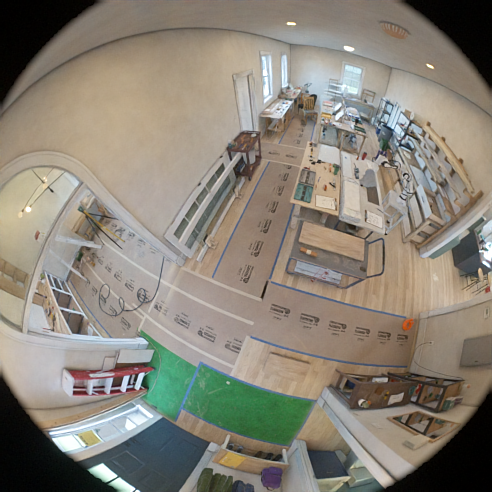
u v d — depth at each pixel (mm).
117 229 3330
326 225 2826
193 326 2224
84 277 2773
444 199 1447
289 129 4634
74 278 2782
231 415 1498
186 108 1612
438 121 1362
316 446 1012
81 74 326
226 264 2664
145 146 1352
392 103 3373
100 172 990
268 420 1421
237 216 3093
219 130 2480
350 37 978
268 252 2694
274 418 1432
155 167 1600
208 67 1497
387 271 2276
